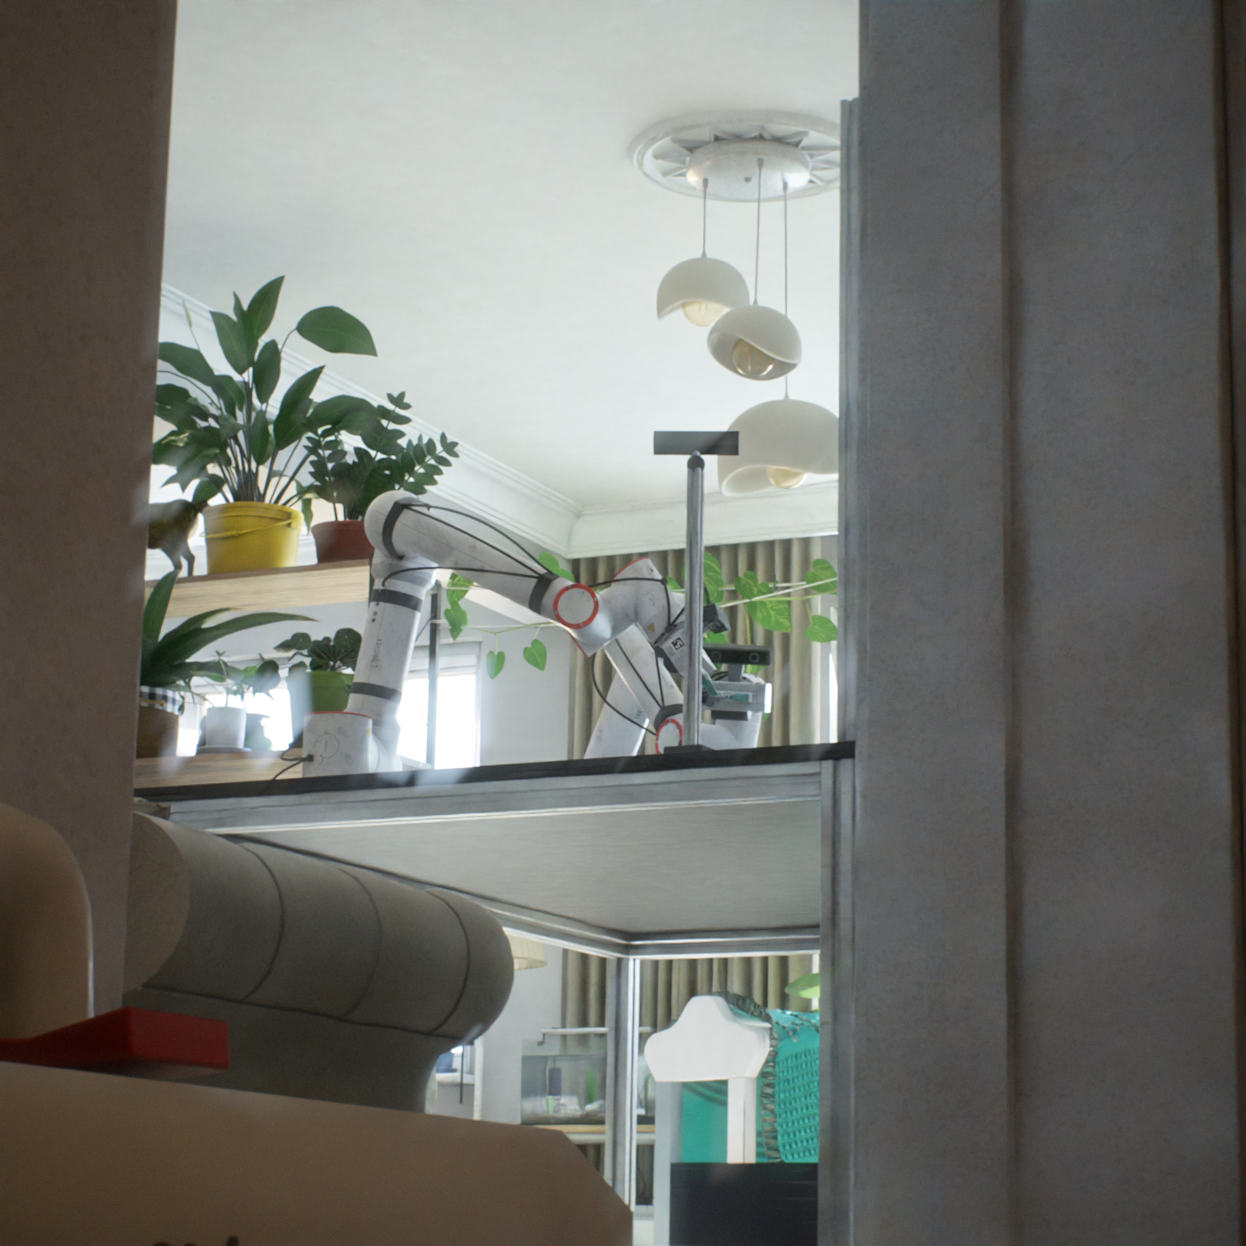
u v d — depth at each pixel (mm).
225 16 6152
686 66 6356
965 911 1445
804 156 6755
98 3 597
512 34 6211
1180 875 1416
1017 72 1538
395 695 5332
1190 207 1482
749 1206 5353
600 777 4282
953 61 1541
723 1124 7006
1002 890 1439
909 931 1468
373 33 6221
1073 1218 1404
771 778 4173
